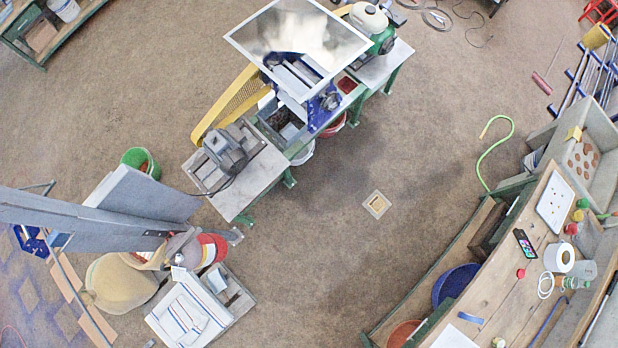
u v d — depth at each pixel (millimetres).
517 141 2262
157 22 2568
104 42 2540
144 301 1735
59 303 1931
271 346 1914
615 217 1188
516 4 2677
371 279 2024
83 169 2214
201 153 1577
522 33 2563
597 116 1480
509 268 1186
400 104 2326
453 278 1821
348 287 2013
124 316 1937
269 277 2030
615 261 910
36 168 2221
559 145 1499
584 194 1304
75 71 2467
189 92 2361
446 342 1117
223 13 2564
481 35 2525
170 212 1028
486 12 2611
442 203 2143
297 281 2024
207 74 2399
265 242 2086
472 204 2139
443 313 1269
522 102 2354
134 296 1545
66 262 2016
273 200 2154
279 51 1252
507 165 2211
